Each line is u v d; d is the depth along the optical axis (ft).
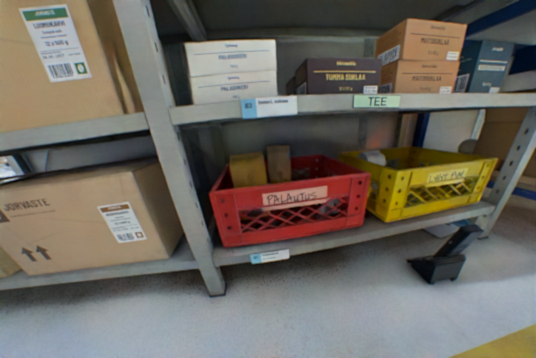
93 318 1.260
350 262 1.664
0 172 5.423
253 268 1.722
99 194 1.005
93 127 0.815
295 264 1.726
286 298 1.370
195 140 2.408
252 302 1.360
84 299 1.431
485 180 1.468
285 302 1.337
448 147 3.055
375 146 2.837
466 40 2.130
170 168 0.956
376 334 1.037
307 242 1.359
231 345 1.062
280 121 2.479
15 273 1.188
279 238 1.370
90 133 0.824
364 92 1.043
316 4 1.549
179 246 1.429
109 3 0.808
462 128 2.928
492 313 1.034
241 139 2.508
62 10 0.665
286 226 1.339
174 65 2.000
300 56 2.162
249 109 0.885
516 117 1.651
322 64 0.947
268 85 0.968
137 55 0.721
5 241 1.018
